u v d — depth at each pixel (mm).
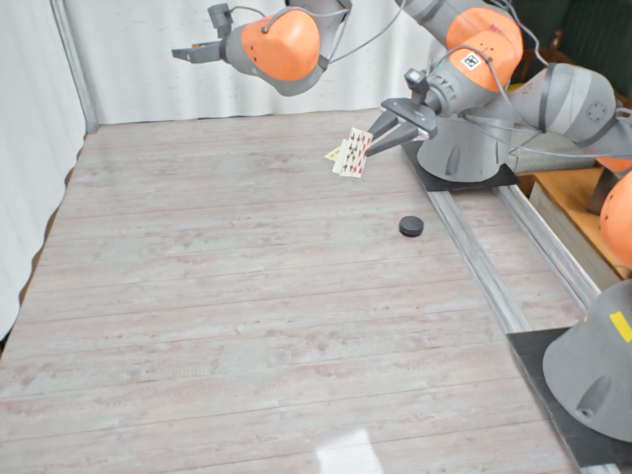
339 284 1243
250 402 994
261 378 1036
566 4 2850
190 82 1819
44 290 1219
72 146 1656
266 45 967
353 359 1074
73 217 1436
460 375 1046
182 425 956
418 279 1259
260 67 1009
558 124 1073
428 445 930
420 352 1089
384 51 1845
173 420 963
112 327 1134
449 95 1053
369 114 1938
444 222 1420
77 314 1162
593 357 882
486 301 1204
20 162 1278
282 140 1780
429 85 1029
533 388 1024
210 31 1713
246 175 1608
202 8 1665
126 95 1810
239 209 1472
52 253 1320
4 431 943
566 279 1239
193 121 1882
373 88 1932
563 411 933
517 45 1270
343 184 1574
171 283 1241
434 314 1172
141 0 1625
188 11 1671
